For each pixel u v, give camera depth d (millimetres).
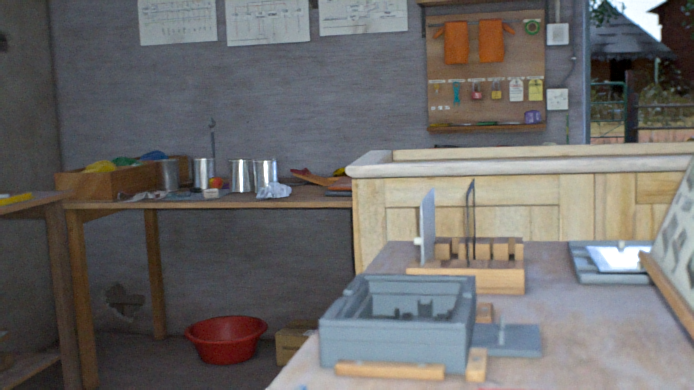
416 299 992
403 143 3304
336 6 3277
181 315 3686
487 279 1095
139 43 3523
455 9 3168
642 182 1740
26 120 3445
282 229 3497
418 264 1140
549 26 3055
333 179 3087
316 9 3307
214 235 3583
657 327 913
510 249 1312
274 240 3514
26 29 3444
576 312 990
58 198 2707
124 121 3603
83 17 3572
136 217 3665
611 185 1753
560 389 743
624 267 1160
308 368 833
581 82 3093
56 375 3216
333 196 2758
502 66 3136
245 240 3550
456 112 3209
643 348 844
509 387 755
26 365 2786
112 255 3732
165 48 3496
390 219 1863
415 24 3215
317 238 3464
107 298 3791
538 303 1039
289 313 3554
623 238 1767
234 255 3574
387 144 3321
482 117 3187
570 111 3120
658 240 991
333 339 824
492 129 3185
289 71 3376
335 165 3391
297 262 3505
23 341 3401
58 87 3659
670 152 2107
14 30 3358
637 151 2122
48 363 2821
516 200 1796
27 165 3451
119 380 3135
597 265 1182
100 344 3614
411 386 770
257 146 3465
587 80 3288
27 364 2797
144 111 3570
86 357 3013
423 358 804
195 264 3628
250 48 3405
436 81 3209
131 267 3714
